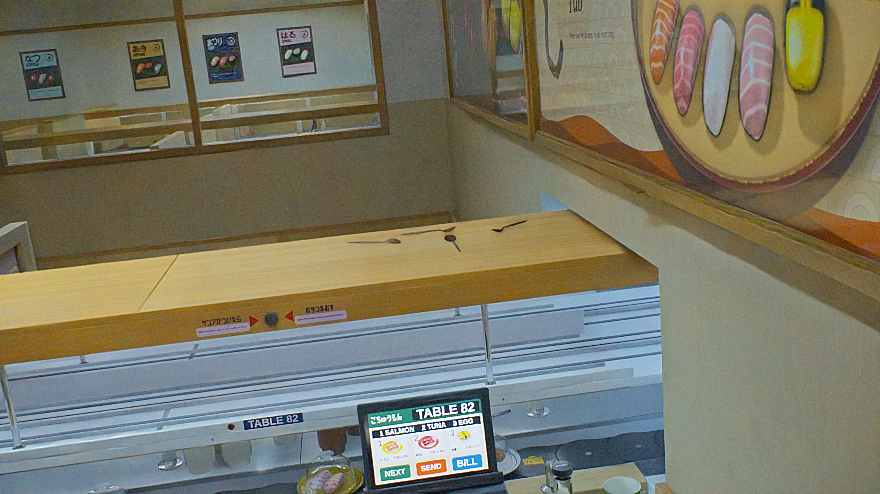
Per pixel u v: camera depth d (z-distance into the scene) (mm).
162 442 1734
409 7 4301
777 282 1161
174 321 1733
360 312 1778
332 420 1769
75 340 1716
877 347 952
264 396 1911
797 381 1139
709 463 1474
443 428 1649
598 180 1923
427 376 1938
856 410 1008
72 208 4310
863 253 935
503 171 3049
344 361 2056
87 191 4301
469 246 2002
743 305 1272
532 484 1853
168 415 1857
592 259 1816
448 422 1649
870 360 969
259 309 1750
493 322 2081
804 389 1123
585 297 2391
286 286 1808
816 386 1092
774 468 1234
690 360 1505
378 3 4278
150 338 1735
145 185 4330
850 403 1019
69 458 1717
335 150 4411
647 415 2088
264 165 4383
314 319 1768
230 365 2022
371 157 4442
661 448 1986
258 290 1797
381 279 1793
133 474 2030
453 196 4542
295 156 4392
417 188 4508
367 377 1933
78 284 1990
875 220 907
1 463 1703
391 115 4408
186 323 1737
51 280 2053
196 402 1894
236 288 1829
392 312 1787
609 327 2139
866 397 985
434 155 4481
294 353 2036
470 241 2050
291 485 1975
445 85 4343
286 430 1761
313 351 2040
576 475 1873
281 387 1920
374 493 1628
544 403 2205
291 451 2072
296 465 2002
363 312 1779
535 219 2220
